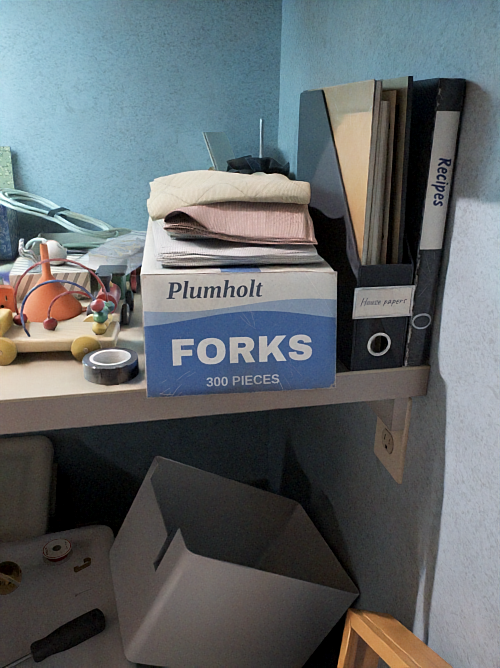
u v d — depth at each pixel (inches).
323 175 25.67
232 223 21.85
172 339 20.81
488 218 20.25
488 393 20.87
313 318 21.50
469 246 21.48
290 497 49.91
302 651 34.45
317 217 26.83
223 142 44.07
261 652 33.29
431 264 23.06
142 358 24.89
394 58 26.38
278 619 32.63
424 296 23.51
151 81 43.25
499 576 20.87
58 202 44.82
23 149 42.95
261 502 41.31
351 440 34.69
